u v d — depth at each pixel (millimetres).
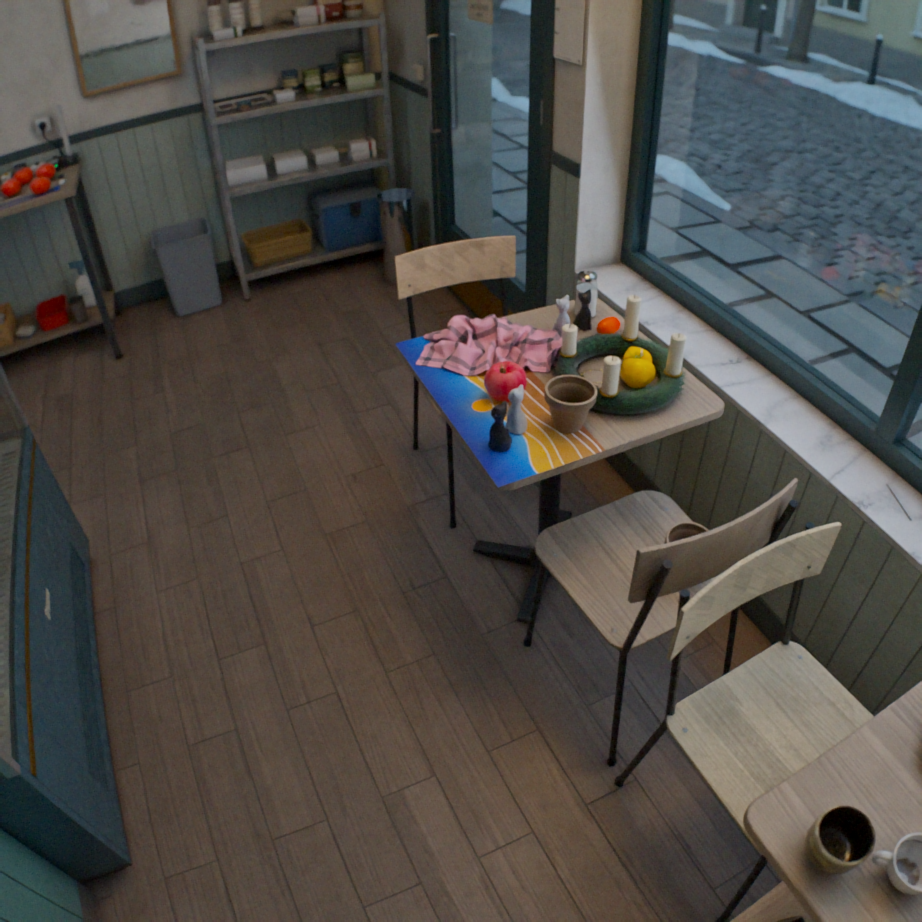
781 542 1256
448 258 2209
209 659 1944
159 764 1679
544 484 1992
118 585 2127
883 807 938
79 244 2719
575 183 2222
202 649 1968
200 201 3402
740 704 1389
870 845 826
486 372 1649
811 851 846
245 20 2787
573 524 1765
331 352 3172
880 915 814
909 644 1530
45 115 2710
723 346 2073
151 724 1766
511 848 1581
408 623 2080
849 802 949
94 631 1885
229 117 2919
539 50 2127
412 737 1800
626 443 1570
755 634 2068
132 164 3092
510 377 1605
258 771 1695
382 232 3487
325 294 3595
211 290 3441
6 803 1076
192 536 2306
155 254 3187
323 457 2628
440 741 1795
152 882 1436
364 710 1854
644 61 1973
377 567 2238
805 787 972
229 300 3564
